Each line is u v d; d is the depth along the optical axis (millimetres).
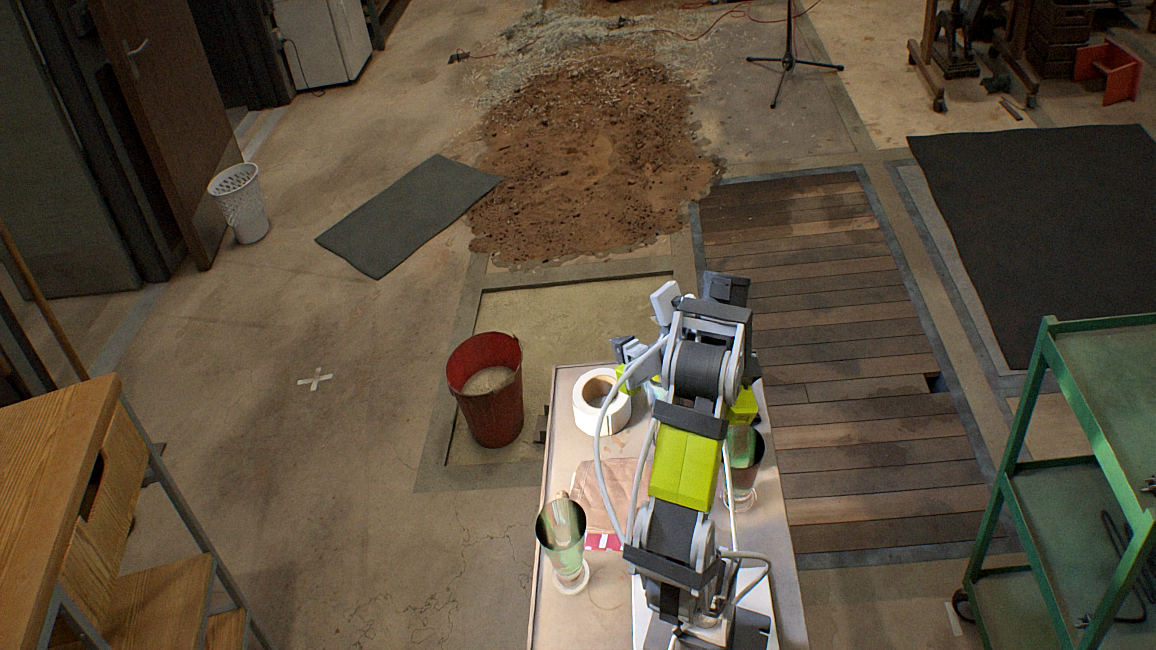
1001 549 1994
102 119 3301
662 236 3322
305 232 3873
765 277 3002
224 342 3296
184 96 3716
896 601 1951
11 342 2715
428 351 3018
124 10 3183
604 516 1230
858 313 2765
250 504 2580
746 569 1123
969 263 2849
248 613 1977
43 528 1242
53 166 3354
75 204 3469
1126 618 1301
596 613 1129
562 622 1127
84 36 3184
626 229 3402
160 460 1667
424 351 3022
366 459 2646
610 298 3103
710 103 4156
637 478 751
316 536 2434
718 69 4454
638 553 735
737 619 1059
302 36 5051
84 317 3667
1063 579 1397
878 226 3119
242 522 2526
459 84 4935
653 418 758
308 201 4114
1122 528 1443
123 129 3445
